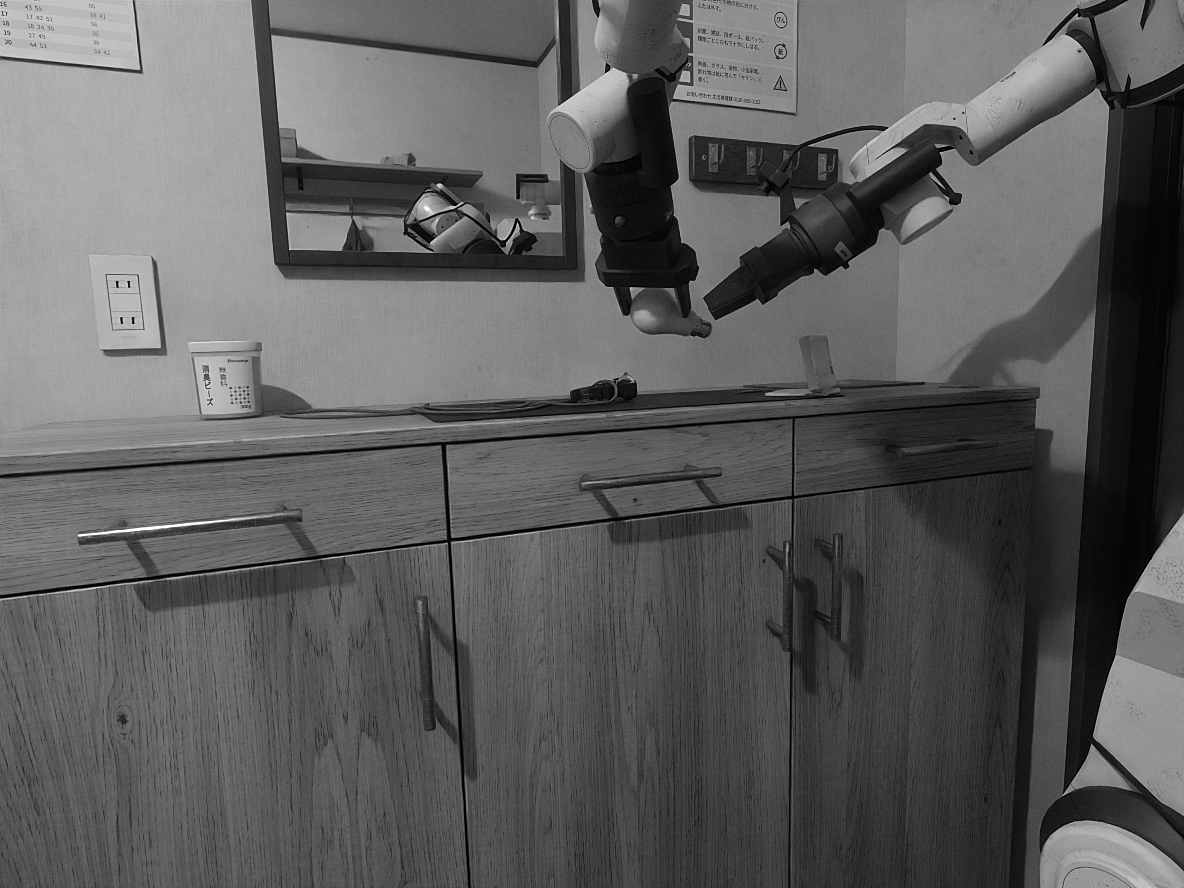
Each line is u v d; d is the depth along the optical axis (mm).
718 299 821
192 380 929
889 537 926
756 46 1174
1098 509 1025
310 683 673
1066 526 1075
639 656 805
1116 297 986
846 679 927
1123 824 492
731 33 1154
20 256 847
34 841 604
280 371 967
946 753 1014
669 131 653
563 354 1115
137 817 631
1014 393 977
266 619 652
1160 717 487
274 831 677
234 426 750
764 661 873
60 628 593
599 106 642
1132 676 500
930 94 1248
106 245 877
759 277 801
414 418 783
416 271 1018
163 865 644
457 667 732
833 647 912
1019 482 1005
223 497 627
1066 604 1084
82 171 859
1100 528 1031
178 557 619
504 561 732
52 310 864
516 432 717
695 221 1174
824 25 1222
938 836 1028
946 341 1256
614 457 765
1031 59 739
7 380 856
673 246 773
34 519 577
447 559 709
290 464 644
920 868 1022
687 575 817
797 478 859
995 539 1001
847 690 929
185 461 611
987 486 982
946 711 1004
